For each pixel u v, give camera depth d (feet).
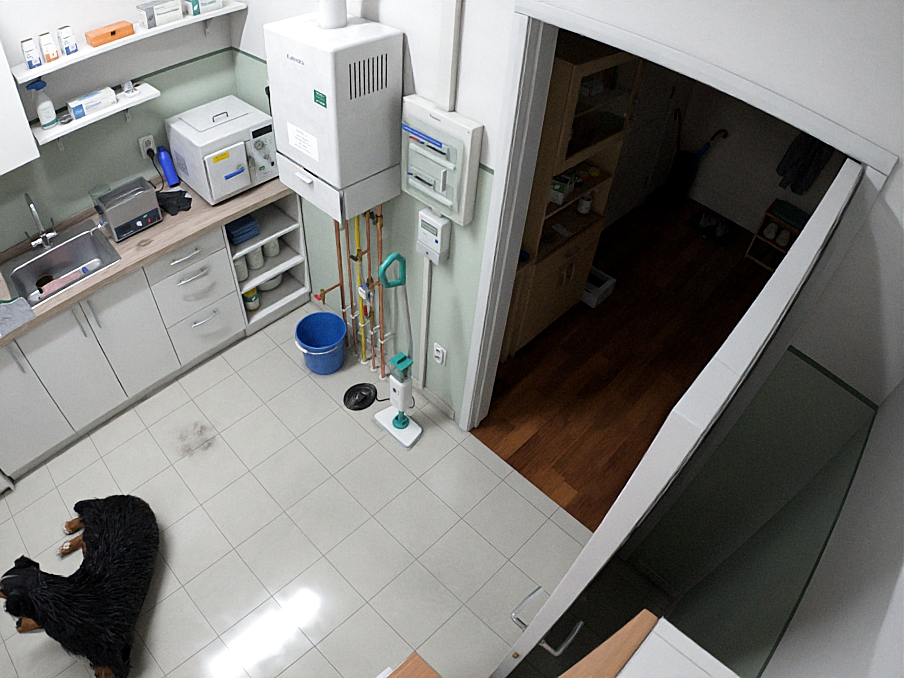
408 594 7.807
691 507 6.646
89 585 6.227
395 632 7.404
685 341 11.608
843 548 2.950
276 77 6.567
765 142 12.817
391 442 9.603
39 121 7.310
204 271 9.170
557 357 11.122
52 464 8.727
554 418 10.106
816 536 3.657
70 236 8.437
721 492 6.143
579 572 2.896
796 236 13.359
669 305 12.365
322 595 7.711
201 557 7.936
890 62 2.951
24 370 7.500
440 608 7.683
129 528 7.142
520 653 4.295
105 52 7.505
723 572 6.092
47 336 7.561
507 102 5.615
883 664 1.699
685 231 14.453
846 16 3.010
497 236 6.806
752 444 5.492
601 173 9.846
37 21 6.439
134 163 9.024
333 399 10.157
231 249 9.758
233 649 7.028
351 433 9.683
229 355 10.725
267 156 9.184
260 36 8.302
